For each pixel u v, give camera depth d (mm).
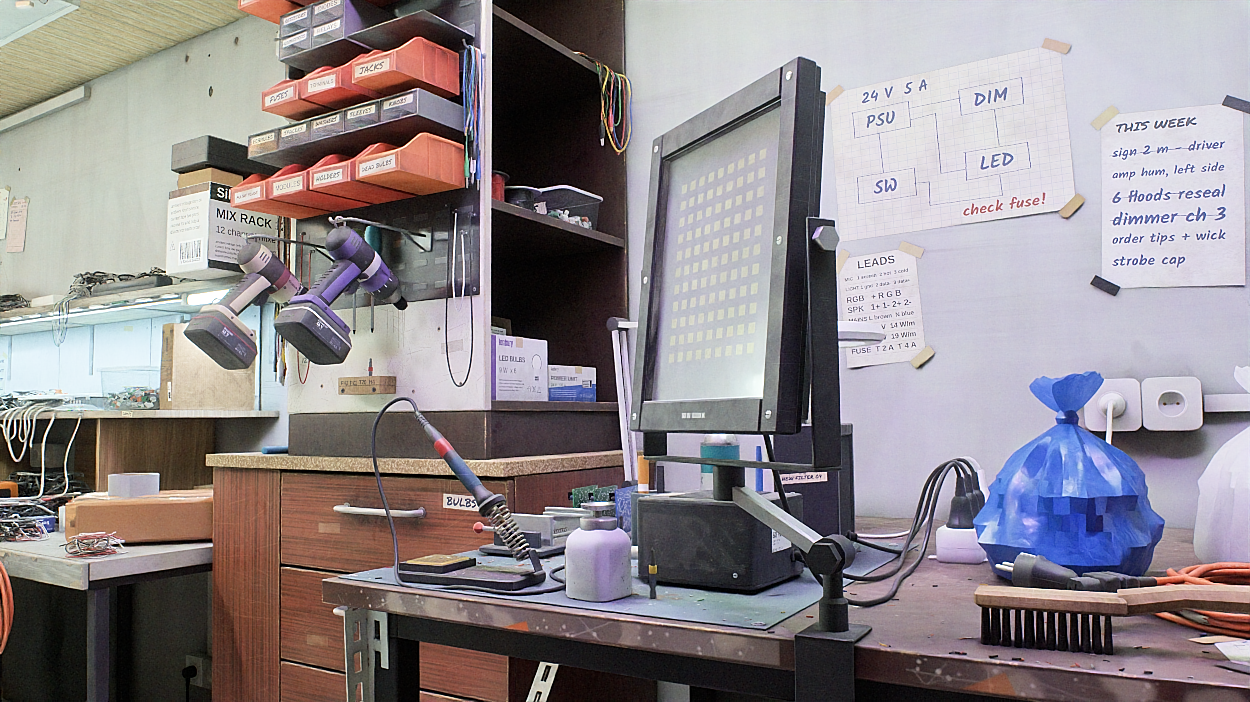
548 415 1735
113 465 2424
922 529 1470
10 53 2976
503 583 978
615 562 924
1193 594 662
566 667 1606
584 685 1652
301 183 1564
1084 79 1523
